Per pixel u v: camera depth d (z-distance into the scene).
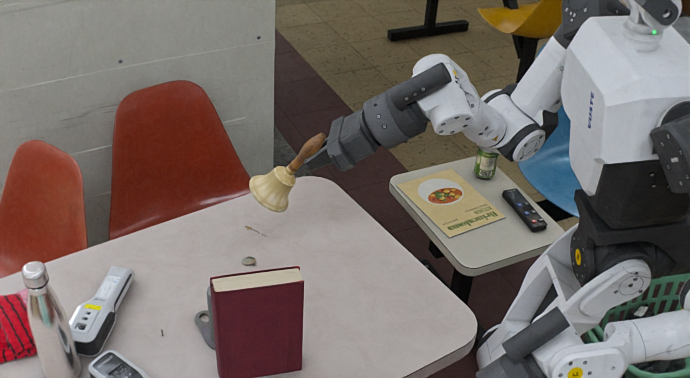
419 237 2.813
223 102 2.186
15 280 1.450
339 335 1.407
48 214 1.776
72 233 1.729
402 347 1.393
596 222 1.256
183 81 2.002
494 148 1.372
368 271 1.555
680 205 1.156
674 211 1.167
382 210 2.929
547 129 1.370
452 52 4.104
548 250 1.427
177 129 2.031
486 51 4.150
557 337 1.026
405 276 1.550
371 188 3.039
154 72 2.025
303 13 4.398
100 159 2.101
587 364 0.988
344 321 1.437
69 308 1.404
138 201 2.021
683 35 1.114
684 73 1.015
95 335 1.290
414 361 1.367
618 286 1.280
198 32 2.017
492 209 2.219
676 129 0.916
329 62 3.903
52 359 1.199
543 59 1.333
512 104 1.384
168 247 1.570
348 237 1.638
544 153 2.472
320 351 1.372
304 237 1.628
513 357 1.019
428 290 1.521
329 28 4.246
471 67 3.974
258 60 2.158
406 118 1.180
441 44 4.177
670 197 1.138
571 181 2.407
